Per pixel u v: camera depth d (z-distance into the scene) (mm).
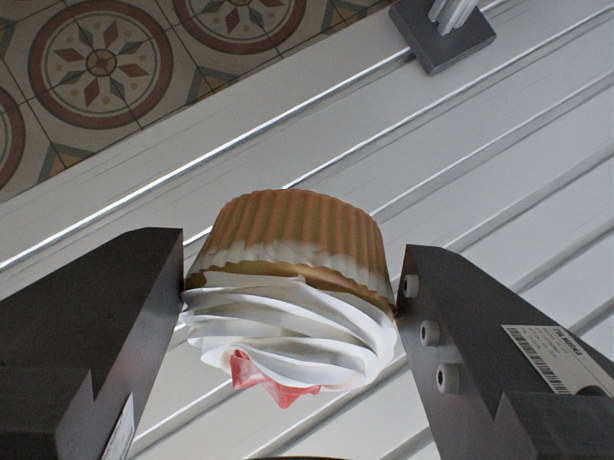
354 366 134
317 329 129
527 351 103
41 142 1212
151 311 113
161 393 323
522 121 382
